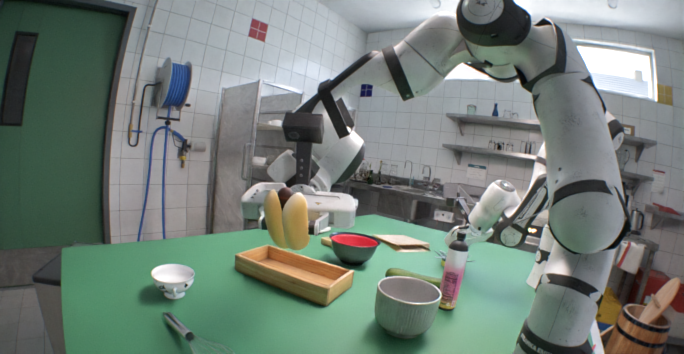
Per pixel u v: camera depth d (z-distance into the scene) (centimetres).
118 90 162.7
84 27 133.0
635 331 106.9
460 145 275.5
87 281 51.5
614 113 198.4
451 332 60.3
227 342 47.2
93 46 143.8
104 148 165.5
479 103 288.0
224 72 230.6
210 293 63.8
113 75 160.8
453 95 305.8
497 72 45.9
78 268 55.3
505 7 33.0
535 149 253.8
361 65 52.1
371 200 378.1
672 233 161.1
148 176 189.4
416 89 51.4
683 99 145.1
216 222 232.2
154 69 181.2
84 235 165.1
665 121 162.3
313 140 50.4
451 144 281.2
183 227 227.4
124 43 155.7
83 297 45.0
